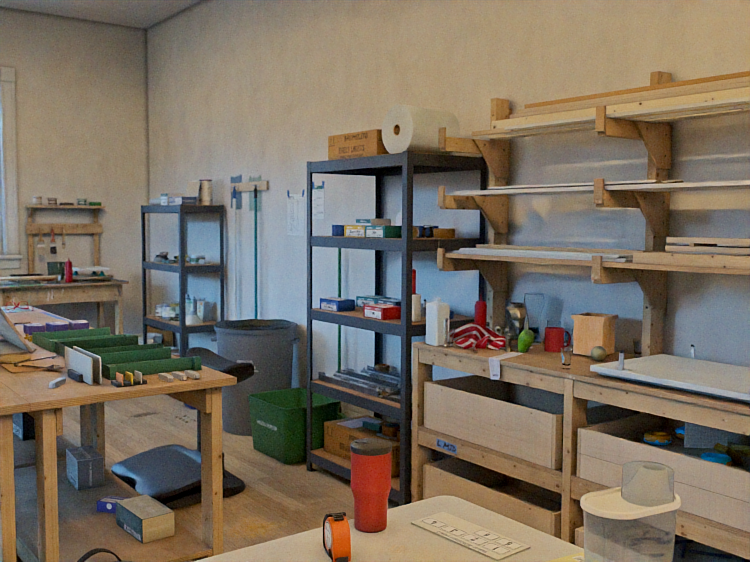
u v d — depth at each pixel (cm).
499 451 317.1
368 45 468.7
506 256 331.4
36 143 688.4
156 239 740.6
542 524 300.6
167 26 700.8
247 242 598.4
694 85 284.3
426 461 361.5
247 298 602.0
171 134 703.3
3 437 225.9
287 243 551.8
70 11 678.3
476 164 389.1
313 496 401.2
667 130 308.7
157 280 742.7
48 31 688.5
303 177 531.8
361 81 475.6
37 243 684.6
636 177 327.1
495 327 380.9
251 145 587.4
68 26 698.1
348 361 498.3
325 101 507.2
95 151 718.9
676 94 289.6
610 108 311.0
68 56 699.7
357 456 158.3
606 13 335.6
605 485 276.8
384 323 381.7
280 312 563.3
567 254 308.7
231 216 617.6
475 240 392.0
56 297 644.8
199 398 267.0
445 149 356.8
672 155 313.7
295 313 547.0
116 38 723.7
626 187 283.0
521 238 378.8
